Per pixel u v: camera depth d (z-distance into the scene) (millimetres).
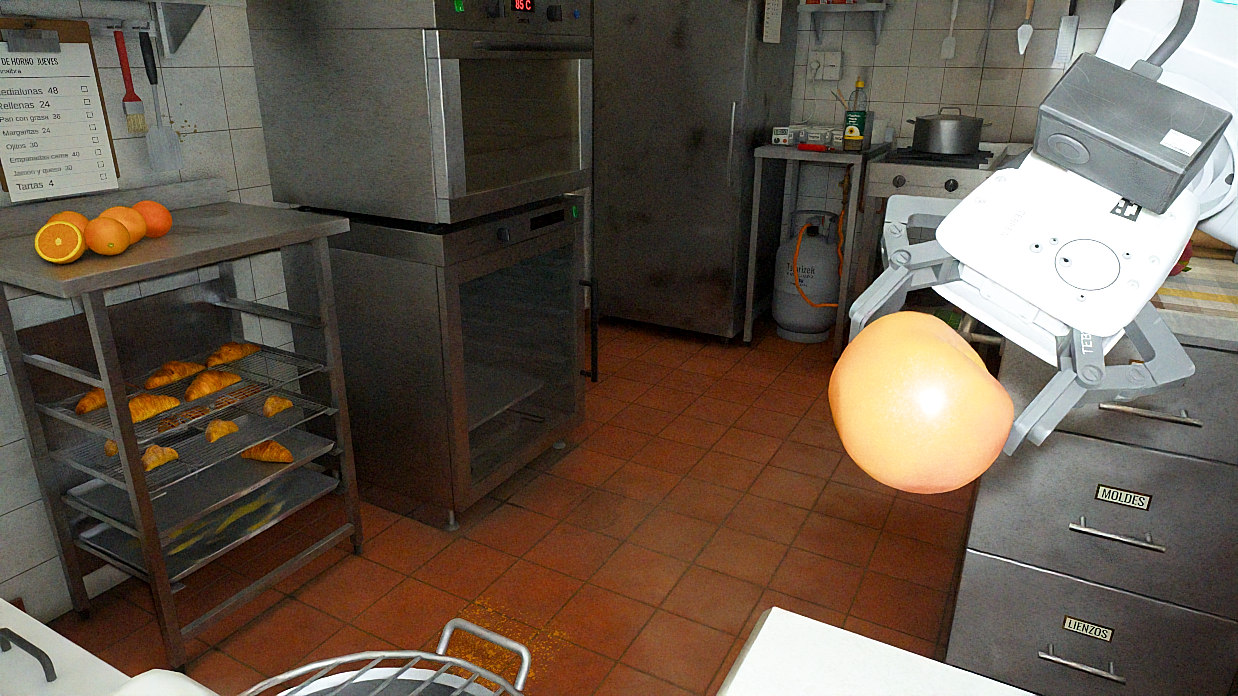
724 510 2261
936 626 1807
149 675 610
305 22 1815
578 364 2486
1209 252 1508
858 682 499
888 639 1765
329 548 1951
